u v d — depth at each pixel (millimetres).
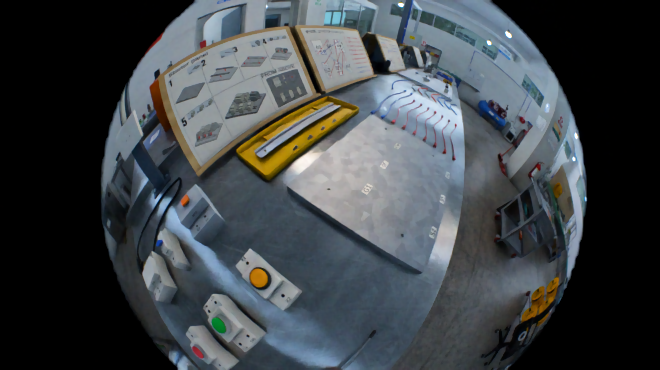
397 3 2410
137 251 109
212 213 208
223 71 247
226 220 252
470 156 2009
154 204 217
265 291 155
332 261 244
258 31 257
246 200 281
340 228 277
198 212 195
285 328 172
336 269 238
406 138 420
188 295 149
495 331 569
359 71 658
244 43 249
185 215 170
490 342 501
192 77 183
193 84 196
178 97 175
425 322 805
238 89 304
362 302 211
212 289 176
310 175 308
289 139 381
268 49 316
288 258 237
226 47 214
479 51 2284
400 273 242
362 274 237
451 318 801
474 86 3486
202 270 188
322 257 246
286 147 364
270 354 136
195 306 142
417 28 3049
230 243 231
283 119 405
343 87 619
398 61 1001
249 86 325
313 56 446
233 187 292
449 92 988
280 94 407
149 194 224
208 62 198
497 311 738
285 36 333
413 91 754
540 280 753
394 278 237
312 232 267
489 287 926
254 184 302
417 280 236
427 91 833
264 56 318
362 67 669
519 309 623
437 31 2720
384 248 247
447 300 899
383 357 153
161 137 365
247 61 287
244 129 354
